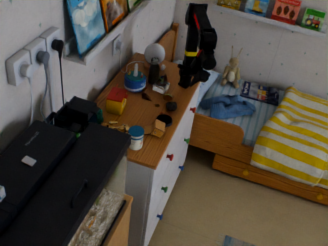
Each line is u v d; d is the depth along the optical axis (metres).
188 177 2.640
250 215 2.449
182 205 2.451
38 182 1.094
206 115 2.621
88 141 1.263
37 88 1.379
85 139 1.269
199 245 2.239
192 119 2.376
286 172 2.410
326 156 2.349
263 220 2.429
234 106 2.629
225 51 3.001
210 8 2.844
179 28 3.020
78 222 1.045
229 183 2.640
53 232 0.991
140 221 1.863
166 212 2.395
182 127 2.059
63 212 1.042
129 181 1.720
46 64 1.272
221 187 2.604
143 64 2.195
